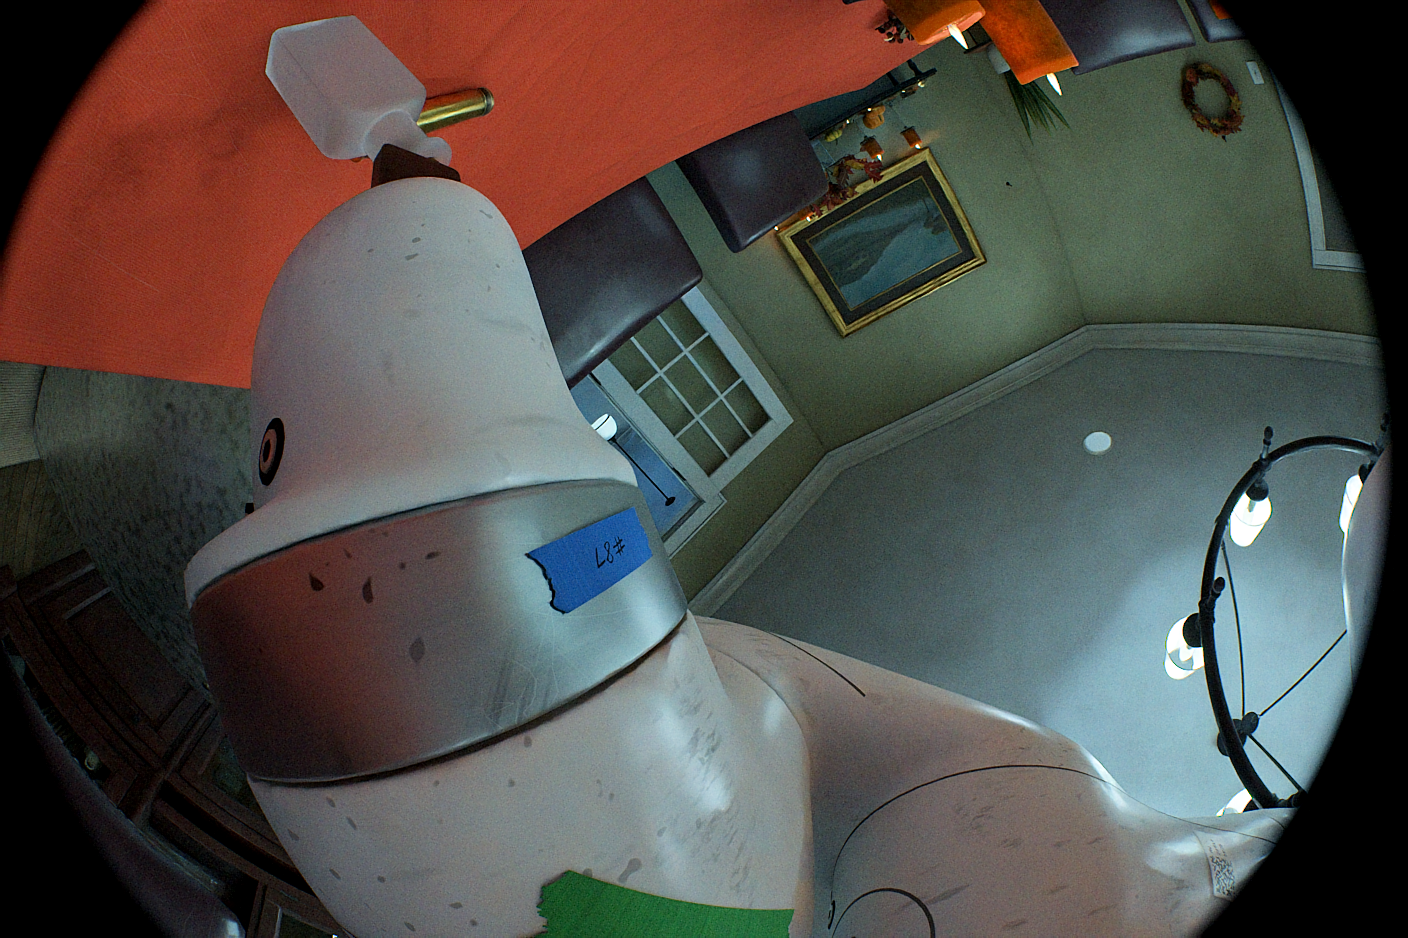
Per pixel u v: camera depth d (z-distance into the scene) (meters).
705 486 2.552
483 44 0.130
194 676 0.373
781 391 2.770
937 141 1.608
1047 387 2.014
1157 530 0.996
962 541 1.804
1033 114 1.112
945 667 1.400
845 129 1.725
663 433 2.402
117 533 0.278
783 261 2.285
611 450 0.053
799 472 2.914
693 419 2.450
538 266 0.622
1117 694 0.773
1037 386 2.086
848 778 0.078
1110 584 1.063
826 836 0.077
